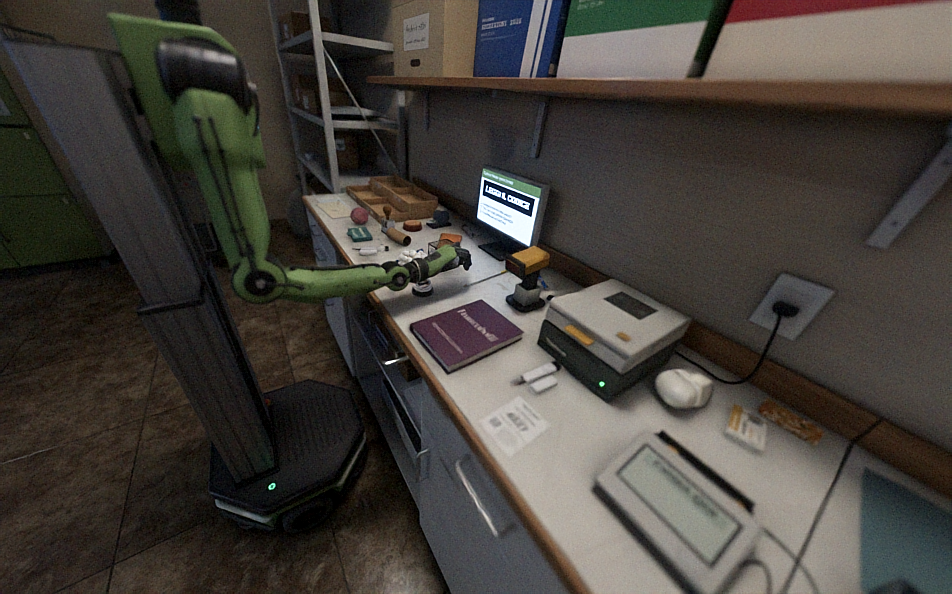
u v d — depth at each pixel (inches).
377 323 49.47
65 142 19.58
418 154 69.38
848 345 22.41
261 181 125.28
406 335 29.10
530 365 27.07
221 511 45.81
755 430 22.52
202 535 43.25
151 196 22.85
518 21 33.48
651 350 23.92
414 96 65.01
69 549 40.88
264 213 23.09
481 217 48.29
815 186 21.98
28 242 87.07
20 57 17.32
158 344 27.33
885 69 16.22
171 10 21.35
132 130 21.60
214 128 19.26
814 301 23.02
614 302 27.35
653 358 25.03
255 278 23.12
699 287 29.44
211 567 40.52
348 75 94.69
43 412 56.43
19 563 39.36
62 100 18.75
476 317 30.82
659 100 24.30
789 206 23.27
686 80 18.71
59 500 45.34
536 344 29.52
